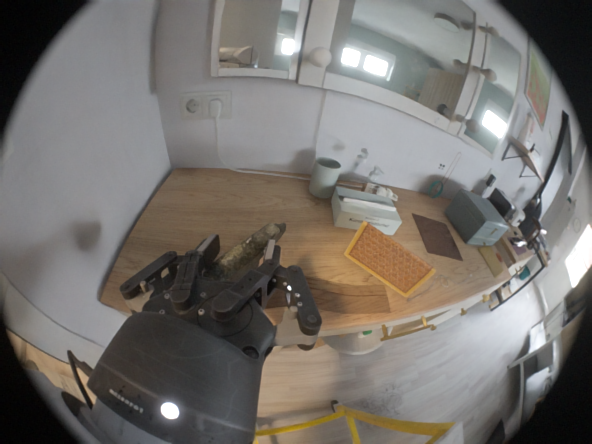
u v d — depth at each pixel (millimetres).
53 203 118
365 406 633
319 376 752
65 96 75
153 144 401
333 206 466
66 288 139
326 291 314
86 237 204
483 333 886
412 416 547
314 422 463
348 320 281
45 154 79
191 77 338
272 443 472
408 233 458
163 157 468
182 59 295
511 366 499
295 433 525
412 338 915
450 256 419
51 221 116
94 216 225
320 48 244
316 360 811
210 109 391
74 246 172
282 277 135
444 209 601
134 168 339
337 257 371
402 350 861
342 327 275
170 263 127
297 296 109
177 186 457
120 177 293
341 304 300
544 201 615
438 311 379
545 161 392
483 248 473
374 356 838
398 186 642
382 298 315
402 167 579
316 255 367
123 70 188
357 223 422
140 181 373
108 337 221
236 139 488
